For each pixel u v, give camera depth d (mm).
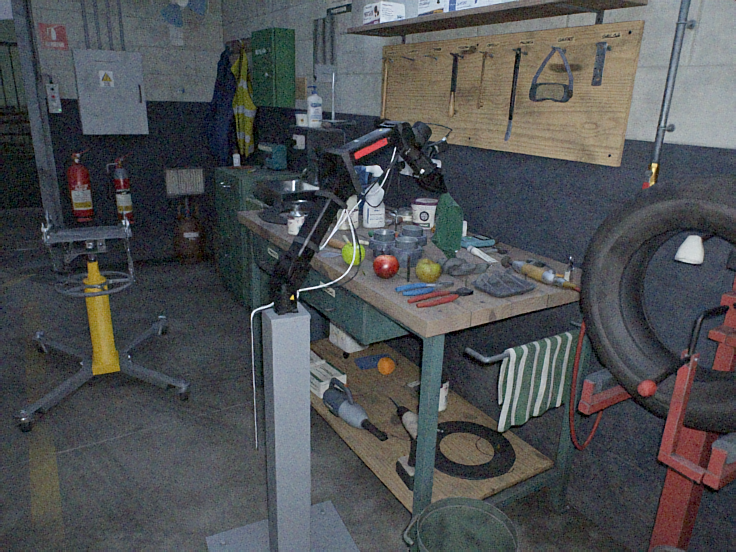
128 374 2683
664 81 1500
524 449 1995
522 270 1695
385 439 1959
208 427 2384
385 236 1804
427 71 2308
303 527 1601
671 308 1572
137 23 4153
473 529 1543
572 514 1954
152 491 1995
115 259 4549
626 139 1618
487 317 1443
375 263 1607
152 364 2910
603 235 1296
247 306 3573
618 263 1289
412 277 1653
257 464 2159
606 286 1317
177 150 4563
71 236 2464
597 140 1670
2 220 5839
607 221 1288
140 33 4182
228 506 1935
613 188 1676
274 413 1443
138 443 2261
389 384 2412
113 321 3426
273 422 1463
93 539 1775
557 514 1946
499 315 1466
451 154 2291
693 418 1172
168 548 1750
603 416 1824
